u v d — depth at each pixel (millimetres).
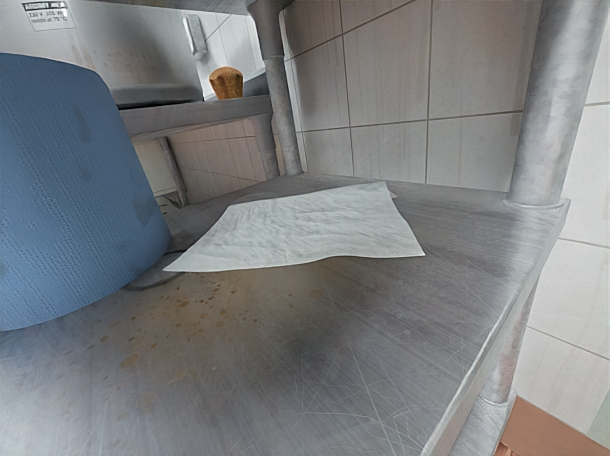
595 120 248
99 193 217
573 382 348
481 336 133
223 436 109
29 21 382
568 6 189
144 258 257
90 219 212
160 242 284
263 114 571
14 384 153
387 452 96
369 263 210
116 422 122
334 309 168
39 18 383
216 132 997
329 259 226
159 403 128
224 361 145
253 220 341
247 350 149
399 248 221
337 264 216
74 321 202
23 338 193
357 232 262
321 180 490
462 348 129
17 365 168
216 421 115
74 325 197
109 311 207
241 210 374
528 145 237
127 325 187
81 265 212
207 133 1077
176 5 402
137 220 251
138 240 251
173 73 507
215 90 551
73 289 211
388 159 444
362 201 334
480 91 309
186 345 160
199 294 208
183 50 538
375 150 457
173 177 1631
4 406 141
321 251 234
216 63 792
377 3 363
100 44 418
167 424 118
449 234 232
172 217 422
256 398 122
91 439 117
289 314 171
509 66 281
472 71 308
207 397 127
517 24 265
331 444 101
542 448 420
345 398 116
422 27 331
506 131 304
